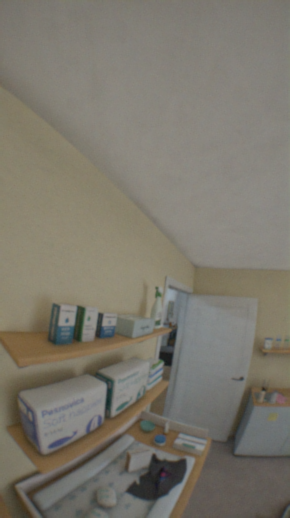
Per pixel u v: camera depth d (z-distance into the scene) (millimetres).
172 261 1495
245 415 1302
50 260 492
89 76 254
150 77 266
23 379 362
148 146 515
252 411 1115
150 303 1135
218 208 833
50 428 253
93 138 487
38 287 453
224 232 1098
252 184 598
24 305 407
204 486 585
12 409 290
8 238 363
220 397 1533
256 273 1916
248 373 1615
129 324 656
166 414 1756
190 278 2102
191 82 267
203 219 979
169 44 166
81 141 499
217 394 1562
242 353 1600
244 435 1028
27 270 420
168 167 609
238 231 1043
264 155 440
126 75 261
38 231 448
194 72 236
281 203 657
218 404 1510
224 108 322
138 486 305
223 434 1317
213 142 452
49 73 215
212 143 457
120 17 94
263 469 616
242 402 1512
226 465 836
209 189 699
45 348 336
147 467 438
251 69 182
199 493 504
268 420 990
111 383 522
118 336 629
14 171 348
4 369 315
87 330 483
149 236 1098
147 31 133
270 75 175
